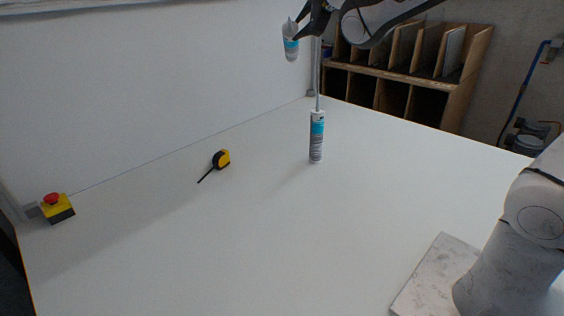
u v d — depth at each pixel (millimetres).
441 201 909
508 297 512
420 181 998
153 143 1135
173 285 687
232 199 946
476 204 893
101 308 643
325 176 1038
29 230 851
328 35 2671
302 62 1588
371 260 731
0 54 736
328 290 666
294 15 1417
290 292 664
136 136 1076
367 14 496
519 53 1768
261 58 1369
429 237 788
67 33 819
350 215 869
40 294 674
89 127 950
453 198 919
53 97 851
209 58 1173
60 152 916
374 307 628
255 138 1293
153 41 995
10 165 836
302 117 1467
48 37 792
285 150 1198
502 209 871
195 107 1211
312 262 732
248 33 1263
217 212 896
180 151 1215
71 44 835
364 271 705
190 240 804
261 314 623
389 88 2030
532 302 497
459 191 947
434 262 705
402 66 1961
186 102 1172
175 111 1152
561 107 1731
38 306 649
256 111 1475
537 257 457
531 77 1774
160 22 988
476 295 559
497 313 528
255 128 1377
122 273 719
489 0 1765
